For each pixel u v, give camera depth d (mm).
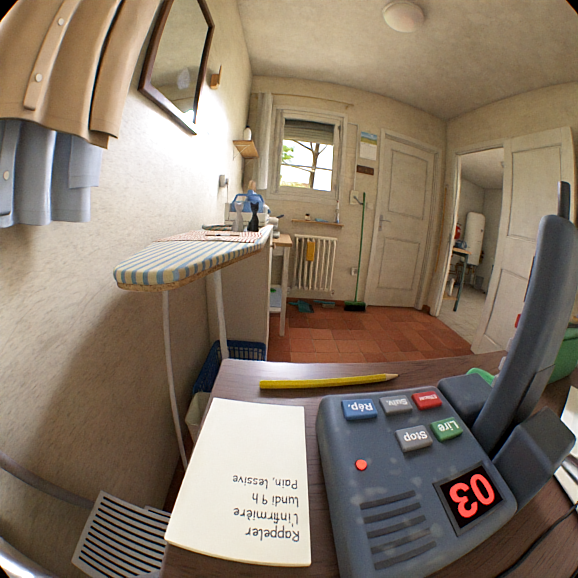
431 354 1787
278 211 2389
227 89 1165
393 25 832
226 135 1364
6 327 143
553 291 60
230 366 219
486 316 1641
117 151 392
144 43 314
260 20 1020
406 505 69
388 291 2804
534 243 1035
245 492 98
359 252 2489
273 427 146
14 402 137
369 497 76
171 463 726
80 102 162
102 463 336
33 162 144
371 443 105
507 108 1056
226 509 87
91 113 199
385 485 81
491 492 59
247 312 1343
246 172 2239
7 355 140
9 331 150
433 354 1786
